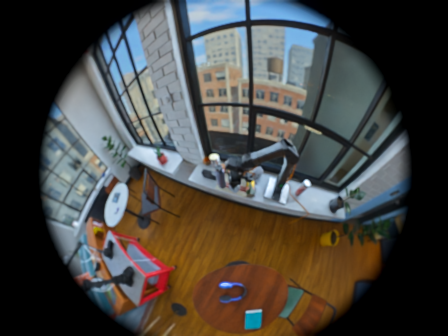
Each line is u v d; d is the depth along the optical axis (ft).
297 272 2.171
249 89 1.342
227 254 3.457
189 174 4.363
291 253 2.953
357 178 1.153
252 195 2.305
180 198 5.360
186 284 2.327
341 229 2.598
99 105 1.844
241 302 0.850
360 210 1.416
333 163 1.546
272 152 1.433
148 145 4.384
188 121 2.083
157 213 4.768
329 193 2.046
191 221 4.536
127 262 1.266
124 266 1.117
